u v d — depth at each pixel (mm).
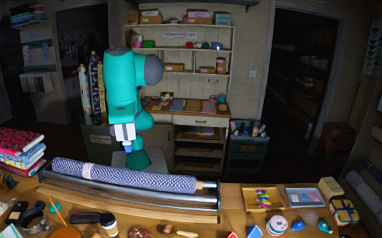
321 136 2393
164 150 2140
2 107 3205
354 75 2077
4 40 5097
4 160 857
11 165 877
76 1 2423
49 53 2805
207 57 2119
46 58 2790
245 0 1678
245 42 2094
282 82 4235
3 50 5089
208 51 2090
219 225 735
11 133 903
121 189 843
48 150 2527
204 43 1945
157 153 1396
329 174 2095
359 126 2062
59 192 821
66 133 3049
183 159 2439
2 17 2385
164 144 2107
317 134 2493
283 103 4083
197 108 2005
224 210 812
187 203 851
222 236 684
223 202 858
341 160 2152
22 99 4706
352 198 1668
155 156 1360
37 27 2622
